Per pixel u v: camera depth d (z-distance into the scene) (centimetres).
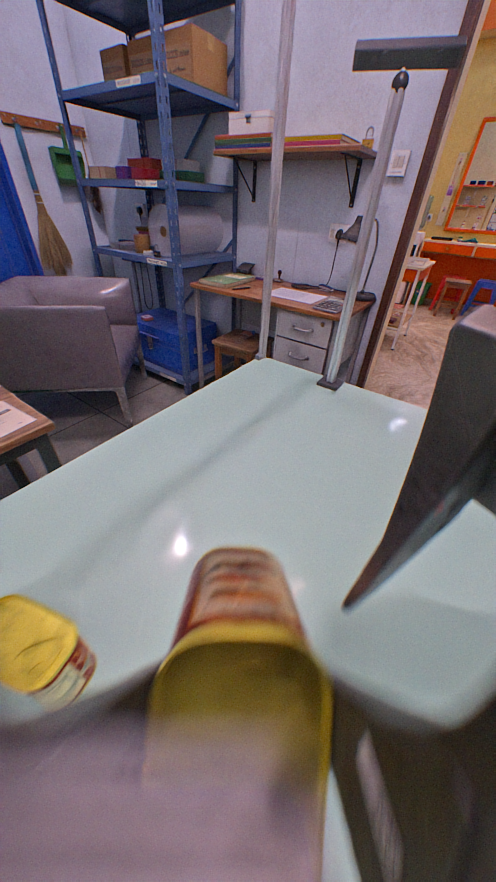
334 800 26.2
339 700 9.1
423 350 314.6
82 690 30.7
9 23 181.4
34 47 193.5
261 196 181.6
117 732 7.6
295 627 10.8
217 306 240.1
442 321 401.4
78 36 200.0
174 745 9.6
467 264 424.2
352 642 35.8
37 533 45.4
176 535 46.2
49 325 143.4
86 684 31.2
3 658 26.6
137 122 199.0
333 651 35.0
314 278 186.5
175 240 163.7
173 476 55.9
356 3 123.8
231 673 9.7
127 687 8.4
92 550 43.6
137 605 38.0
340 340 78.3
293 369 94.2
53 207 234.0
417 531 10.7
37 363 153.2
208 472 57.1
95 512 48.8
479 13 106.7
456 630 37.3
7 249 230.1
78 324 145.0
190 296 248.6
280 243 188.3
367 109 137.1
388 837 6.2
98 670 32.6
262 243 194.9
